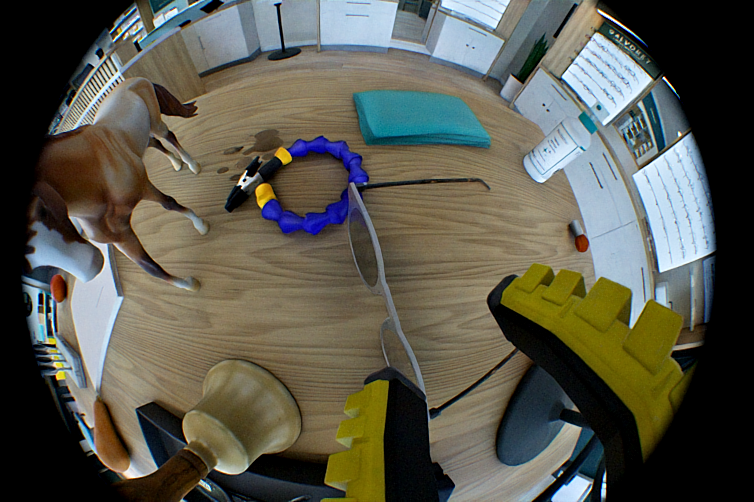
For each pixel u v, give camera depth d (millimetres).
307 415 104
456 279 140
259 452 63
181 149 108
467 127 167
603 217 757
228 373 94
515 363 127
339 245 136
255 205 137
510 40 1095
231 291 119
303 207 140
